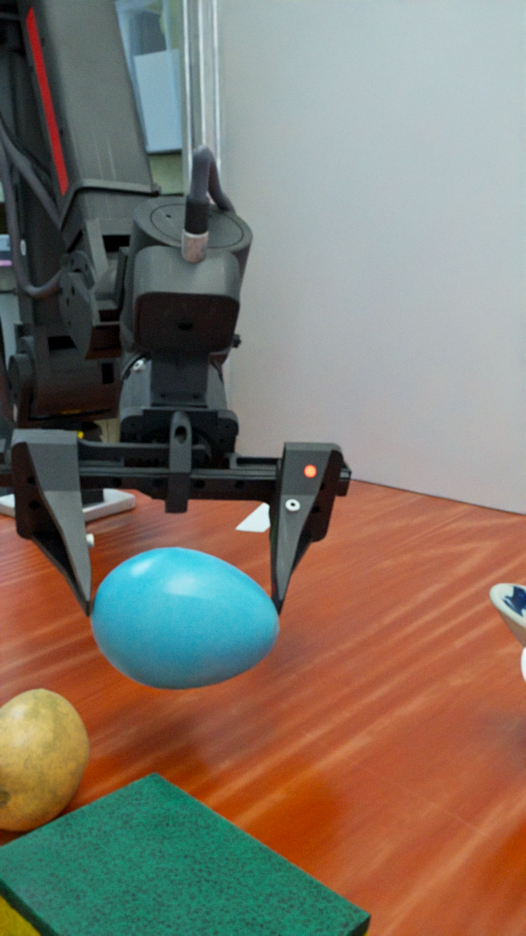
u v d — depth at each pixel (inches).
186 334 16.56
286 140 31.22
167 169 82.99
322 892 10.52
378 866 12.70
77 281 20.93
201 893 10.44
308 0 29.50
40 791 12.91
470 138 26.74
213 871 10.81
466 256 27.59
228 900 10.34
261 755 15.41
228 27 31.91
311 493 16.49
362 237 29.95
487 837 13.27
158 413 17.04
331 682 17.86
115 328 20.90
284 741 15.83
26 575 23.62
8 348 110.34
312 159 30.66
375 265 29.83
